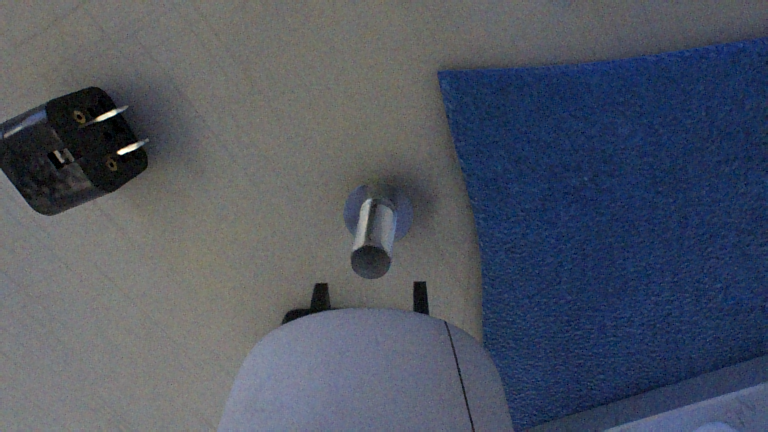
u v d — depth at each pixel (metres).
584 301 0.241
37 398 0.308
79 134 0.190
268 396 0.108
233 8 0.194
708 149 0.202
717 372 0.252
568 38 0.191
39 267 0.260
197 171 0.228
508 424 0.112
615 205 0.217
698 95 0.192
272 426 0.100
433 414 0.100
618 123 0.199
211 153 0.223
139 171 0.216
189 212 0.238
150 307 0.268
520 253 0.230
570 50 0.193
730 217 0.216
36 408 0.313
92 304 0.270
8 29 0.204
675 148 0.203
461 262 0.241
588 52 0.192
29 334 0.283
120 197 0.237
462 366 0.115
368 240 0.177
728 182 0.209
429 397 0.103
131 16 0.198
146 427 0.314
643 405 0.258
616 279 0.234
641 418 0.252
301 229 0.238
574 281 0.236
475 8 0.188
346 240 0.239
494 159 0.210
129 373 0.292
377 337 0.116
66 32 0.203
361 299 0.255
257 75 0.206
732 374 0.247
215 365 0.284
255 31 0.198
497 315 0.247
